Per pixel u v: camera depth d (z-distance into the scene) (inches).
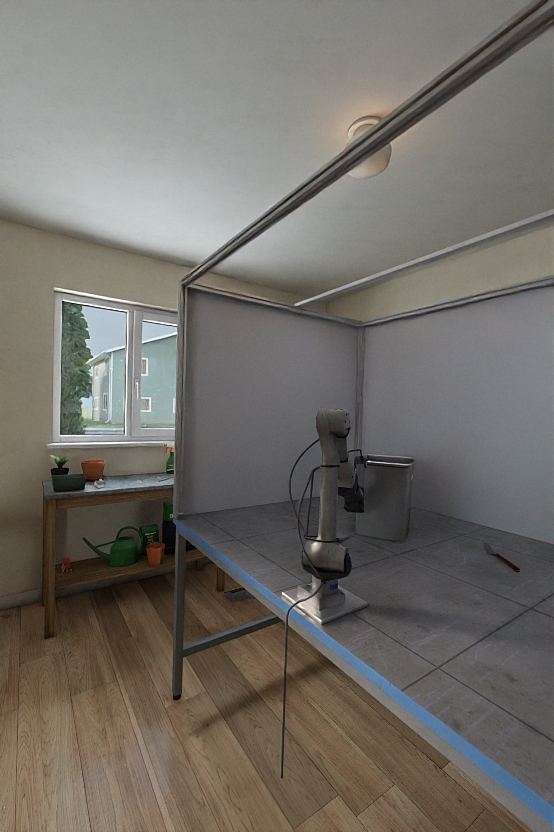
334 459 36.91
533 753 21.08
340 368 86.01
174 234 93.15
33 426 93.31
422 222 83.62
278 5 39.81
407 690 25.61
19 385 91.35
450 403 70.66
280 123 56.14
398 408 80.46
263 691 67.16
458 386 69.39
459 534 59.97
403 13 40.21
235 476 71.41
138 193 75.74
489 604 37.77
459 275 101.35
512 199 73.75
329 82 48.91
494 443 63.97
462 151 60.85
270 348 74.82
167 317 113.70
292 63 46.40
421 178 68.12
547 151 60.24
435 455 73.11
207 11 40.63
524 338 60.31
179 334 63.04
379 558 48.94
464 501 68.21
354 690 68.10
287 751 55.47
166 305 110.93
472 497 67.00
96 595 99.25
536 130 55.93
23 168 68.82
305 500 79.78
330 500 36.72
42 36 43.96
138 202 79.07
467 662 28.73
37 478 94.22
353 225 85.92
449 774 52.65
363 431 88.67
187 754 54.46
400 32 42.22
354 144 29.79
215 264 53.23
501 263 92.39
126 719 60.22
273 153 62.73
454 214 79.89
